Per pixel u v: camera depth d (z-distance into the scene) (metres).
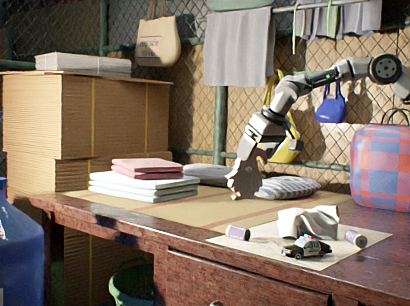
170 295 1.335
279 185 1.767
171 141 2.789
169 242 1.287
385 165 1.670
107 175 1.804
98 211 1.527
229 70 2.233
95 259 2.288
